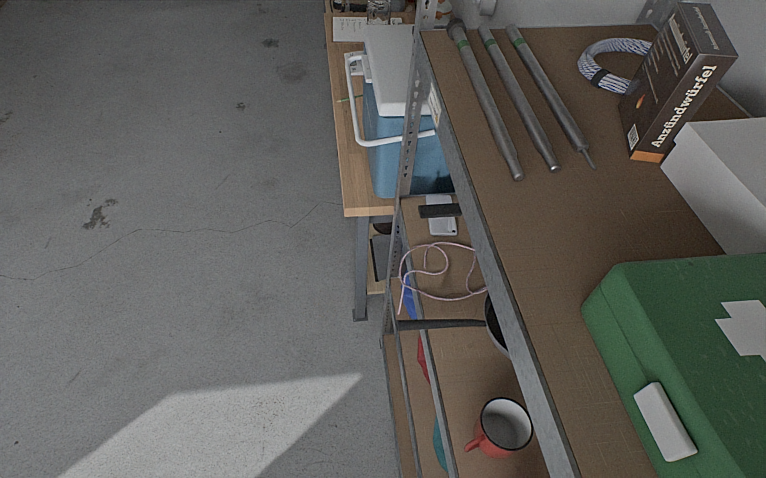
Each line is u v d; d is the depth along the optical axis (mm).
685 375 337
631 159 612
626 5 968
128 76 2989
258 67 3132
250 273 2053
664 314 369
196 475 1534
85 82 2923
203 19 3512
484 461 771
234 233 2197
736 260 407
